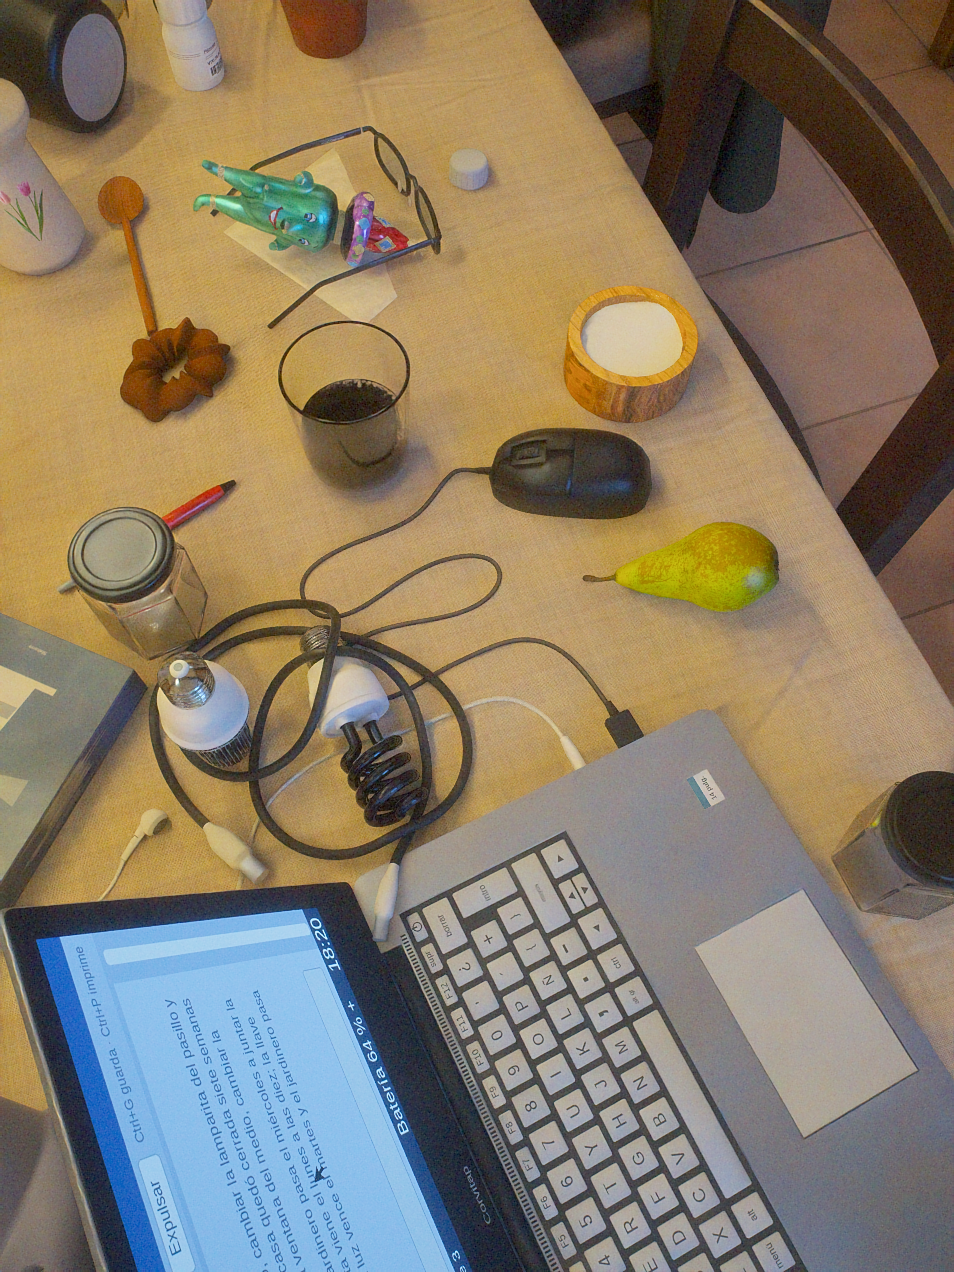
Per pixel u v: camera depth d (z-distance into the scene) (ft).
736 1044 1.762
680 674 2.111
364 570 2.220
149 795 2.003
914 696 2.075
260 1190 1.289
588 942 1.840
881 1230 1.641
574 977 1.811
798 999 1.794
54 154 2.782
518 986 1.808
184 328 2.419
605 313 2.385
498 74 2.914
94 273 2.594
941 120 6.477
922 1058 1.751
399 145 2.792
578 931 1.849
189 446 2.362
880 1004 1.789
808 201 6.173
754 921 1.852
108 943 1.330
